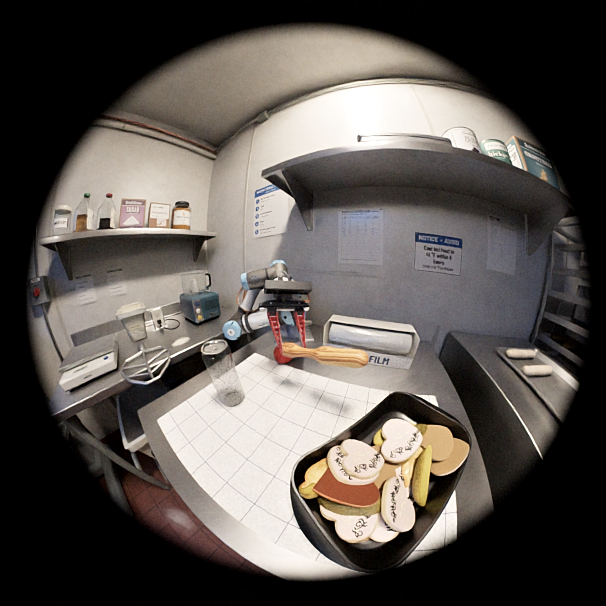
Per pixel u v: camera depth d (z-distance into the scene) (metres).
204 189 0.935
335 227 0.644
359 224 0.592
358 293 0.678
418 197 0.440
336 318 0.555
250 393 0.322
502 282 0.324
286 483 0.120
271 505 0.079
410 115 0.266
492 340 0.339
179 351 0.473
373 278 0.630
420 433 0.146
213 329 0.719
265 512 0.066
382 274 0.608
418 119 0.260
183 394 0.267
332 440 0.167
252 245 0.884
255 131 0.638
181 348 0.497
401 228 0.518
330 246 0.679
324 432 0.225
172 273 0.881
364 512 0.052
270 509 0.072
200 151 0.690
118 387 0.195
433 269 0.496
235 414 0.251
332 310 0.757
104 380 0.166
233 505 0.066
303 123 0.507
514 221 0.209
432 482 0.070
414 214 0.474
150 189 0.511
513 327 0.306
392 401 0.248
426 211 0.444
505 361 0.202
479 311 0.416
